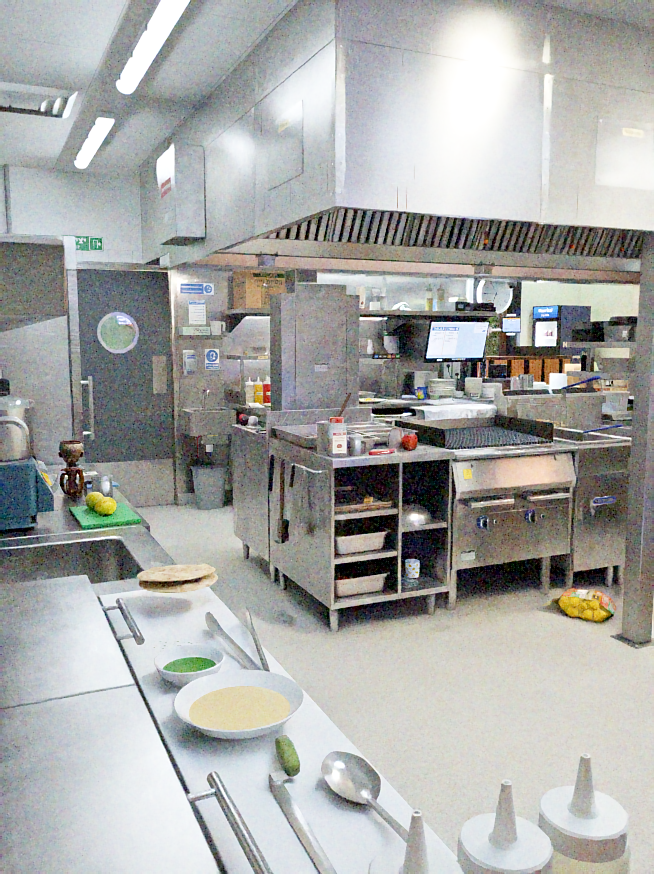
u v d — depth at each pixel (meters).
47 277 0.343
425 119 2.868
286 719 1.048
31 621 1.390
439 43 2.850
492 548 4.103
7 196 5.865
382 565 4.026
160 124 4.761
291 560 4.199
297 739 1.065
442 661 3.499
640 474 3.595
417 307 7.533
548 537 4.254
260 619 4.023
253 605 4.234
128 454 6.571
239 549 5.355
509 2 2.979
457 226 4.619
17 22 3.221
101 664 1.207
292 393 4.587
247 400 6.508
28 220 6.004
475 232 4.702
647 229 3.381
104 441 6.475
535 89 3.053
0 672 1.178
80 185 6.130
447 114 2.903
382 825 0.877
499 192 3.040
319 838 0.854
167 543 5.514
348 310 4.674
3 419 1.861
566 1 3.025
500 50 2.988
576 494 4.270
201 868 0.742
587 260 5.153
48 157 5.627
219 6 3.067
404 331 7.505
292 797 0.930
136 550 2.079
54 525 2.357
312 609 4.170
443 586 4.001
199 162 4.258
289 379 4.568
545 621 3.991
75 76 3.886
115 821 0.815
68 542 2.170
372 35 2.737
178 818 0.820
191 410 6.608
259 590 4.485
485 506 3.975
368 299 7.303
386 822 0.861
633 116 3.273
